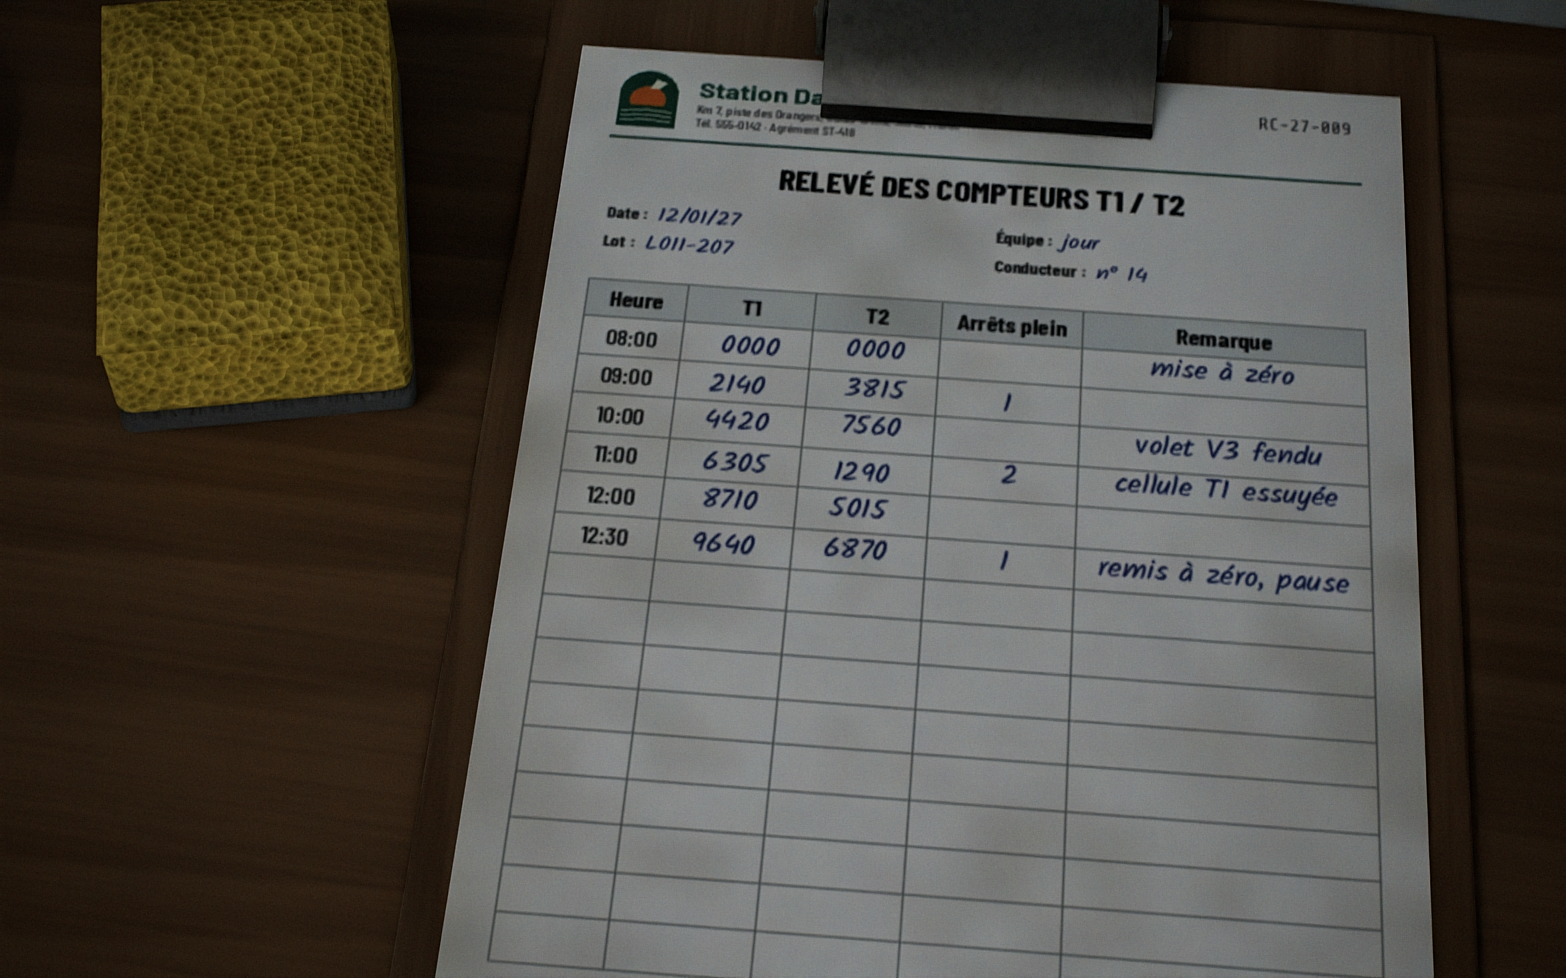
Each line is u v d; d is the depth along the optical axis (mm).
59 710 676
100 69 780
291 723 675
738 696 673
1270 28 784
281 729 674
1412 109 769
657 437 712
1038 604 687
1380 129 764
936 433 712
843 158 758
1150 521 699
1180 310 732
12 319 736
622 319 731
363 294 695
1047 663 678
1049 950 640
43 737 673
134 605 691
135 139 721
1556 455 714
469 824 656
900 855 652
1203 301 734
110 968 642
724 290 736
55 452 715
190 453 715
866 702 673
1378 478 706
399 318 694
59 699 678
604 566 692
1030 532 697
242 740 672
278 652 685
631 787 661
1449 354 731
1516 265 746
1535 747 671
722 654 679
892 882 648
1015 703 673
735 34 783
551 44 781
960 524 698
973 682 675
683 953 639
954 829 655
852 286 736
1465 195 758
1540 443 716
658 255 742
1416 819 657
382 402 716
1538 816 662
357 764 669
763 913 644
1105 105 762
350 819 661
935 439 712
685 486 704
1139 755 665
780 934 642
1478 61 782
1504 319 736
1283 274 738
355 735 673
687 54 777
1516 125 770
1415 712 671
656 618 685
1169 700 673
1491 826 661
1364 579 690
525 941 641
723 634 682
